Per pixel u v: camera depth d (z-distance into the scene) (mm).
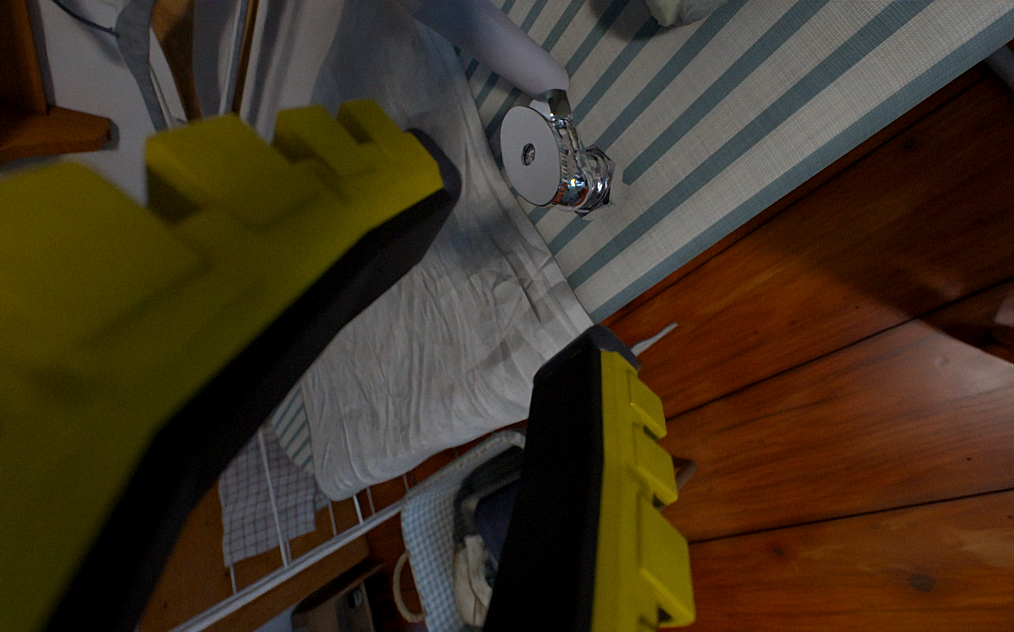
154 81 402
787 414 802
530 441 66
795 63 128
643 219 168
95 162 534
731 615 900
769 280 811
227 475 1103
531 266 204
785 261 790
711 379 903
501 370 229
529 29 206
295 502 1204
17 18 376
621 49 170
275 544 1113
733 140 142
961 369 631
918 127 650
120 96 483
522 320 209
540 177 120
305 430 509
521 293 210
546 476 57
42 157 499
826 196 739
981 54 108
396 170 51
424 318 290
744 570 876
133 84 479
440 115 260
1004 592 613
